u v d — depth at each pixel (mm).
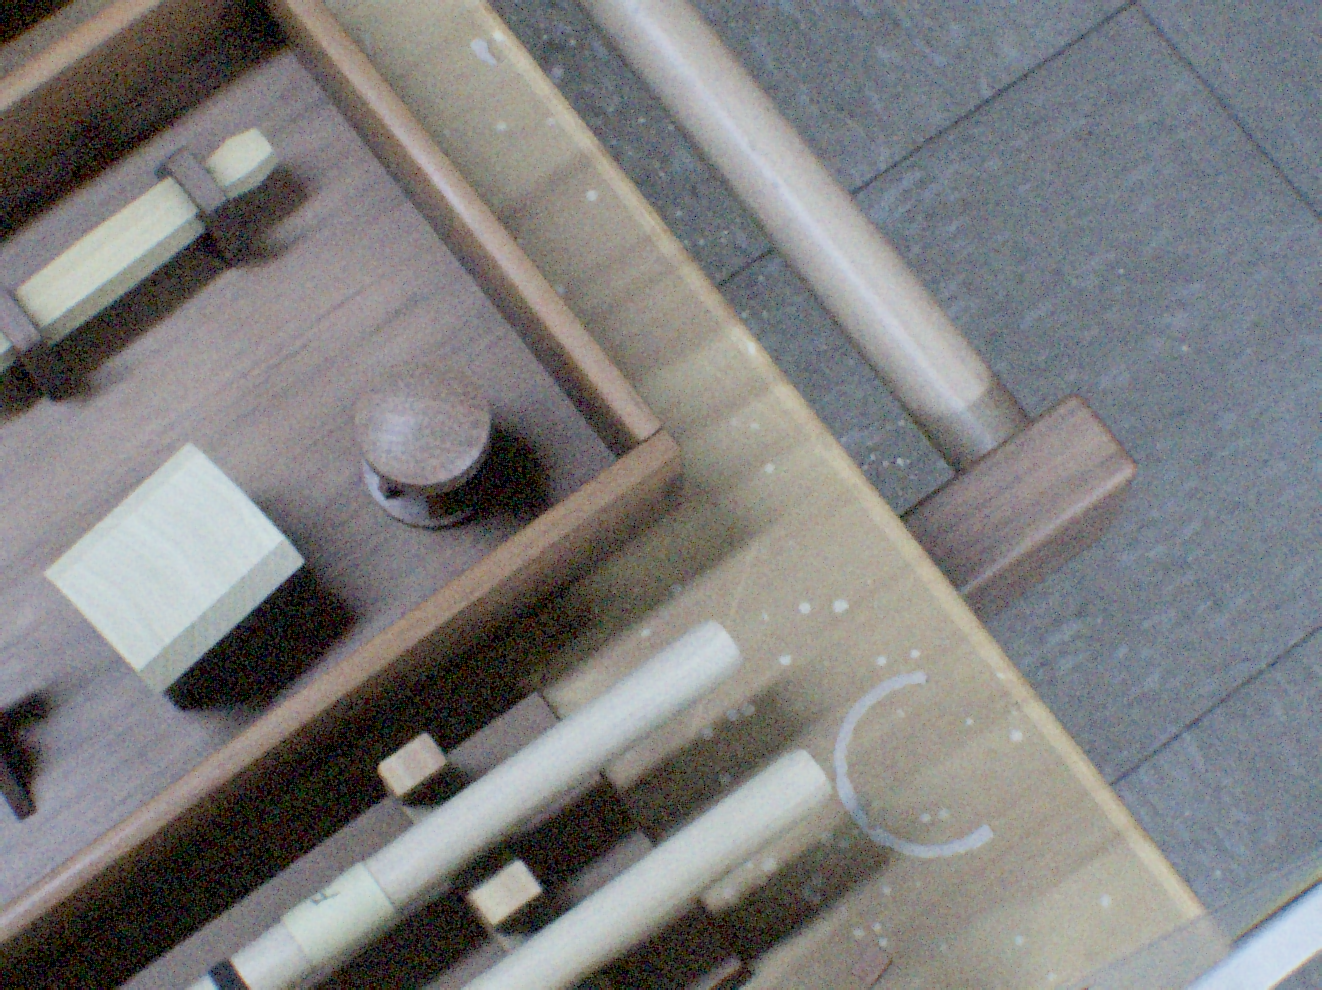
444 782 582
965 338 704
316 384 623
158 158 638
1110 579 1446
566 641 612
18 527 615
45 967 592
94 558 582
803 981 592
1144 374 1475
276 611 603
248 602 584
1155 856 599
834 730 607
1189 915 595
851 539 618
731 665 578
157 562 580
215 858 600
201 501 584
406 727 608
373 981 587
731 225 1499
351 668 574
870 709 608
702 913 591
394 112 607
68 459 619
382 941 589
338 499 616
